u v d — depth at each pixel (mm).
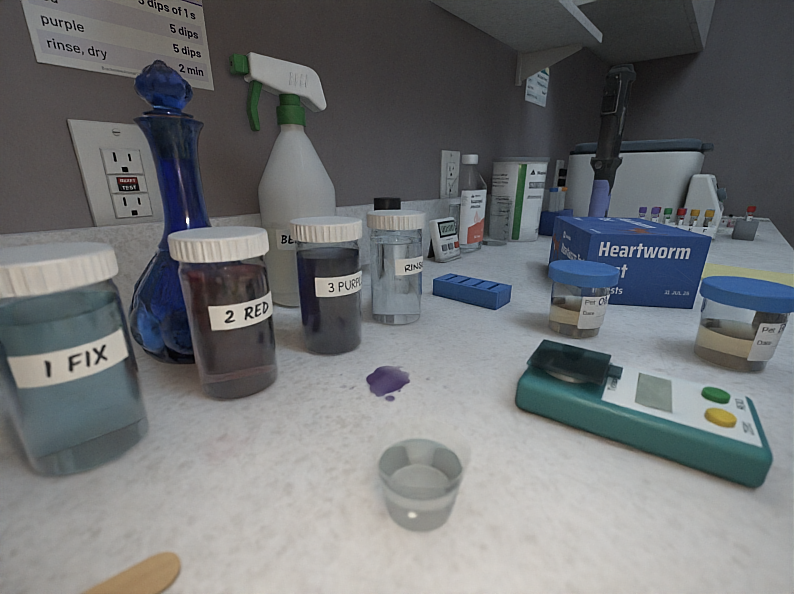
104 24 342
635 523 168
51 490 185
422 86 686
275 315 415
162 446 215
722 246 815
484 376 290
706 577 146
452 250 677
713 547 158
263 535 163
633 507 176
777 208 1291
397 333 368
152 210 399
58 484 189
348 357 320
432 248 696
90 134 348
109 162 362
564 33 784
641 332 372
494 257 705
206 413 245
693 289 428
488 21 723
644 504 178
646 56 1361
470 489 186
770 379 287
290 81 389
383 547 157
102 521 169
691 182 854
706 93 1337
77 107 341
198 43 402
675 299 435
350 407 252
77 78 337
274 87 382
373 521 169
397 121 656
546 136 1165
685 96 1375
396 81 634
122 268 379
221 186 453
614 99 716
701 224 822
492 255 722
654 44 1235
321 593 140
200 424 234
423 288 513
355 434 226
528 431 228
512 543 159
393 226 350
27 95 316
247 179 475
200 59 406
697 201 854
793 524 168
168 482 190
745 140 1301
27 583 143
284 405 254
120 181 370
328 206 422
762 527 167
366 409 250
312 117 527
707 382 283
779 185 1274
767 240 890
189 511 174
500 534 163
